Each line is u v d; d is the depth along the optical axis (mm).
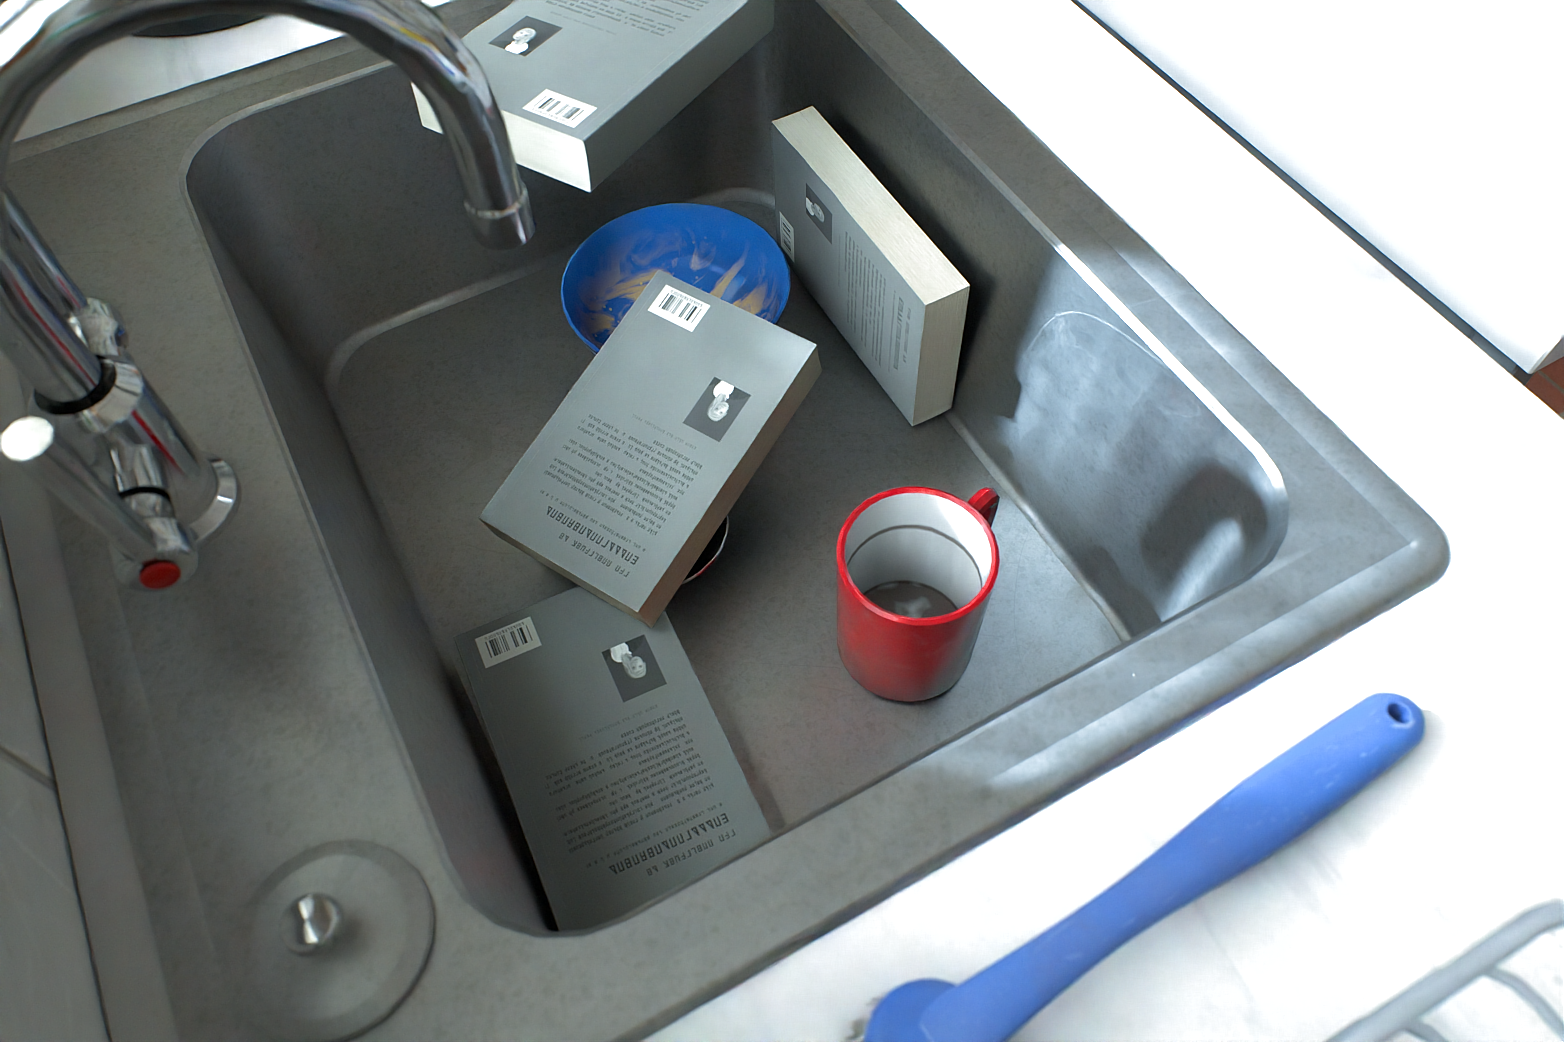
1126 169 597
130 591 472
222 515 485
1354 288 549
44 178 611
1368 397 513
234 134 642
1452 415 507
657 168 800
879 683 610
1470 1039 372
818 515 690
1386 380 518
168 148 622
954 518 588
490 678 605
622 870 549
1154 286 549
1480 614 454
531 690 601
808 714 621
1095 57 648
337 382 755
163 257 577
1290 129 676
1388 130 668
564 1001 383
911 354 672
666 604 621
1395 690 438
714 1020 381
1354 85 690
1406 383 517
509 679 604
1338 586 460
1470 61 700
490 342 771
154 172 611
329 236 716
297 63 658
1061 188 586
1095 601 653
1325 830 410
